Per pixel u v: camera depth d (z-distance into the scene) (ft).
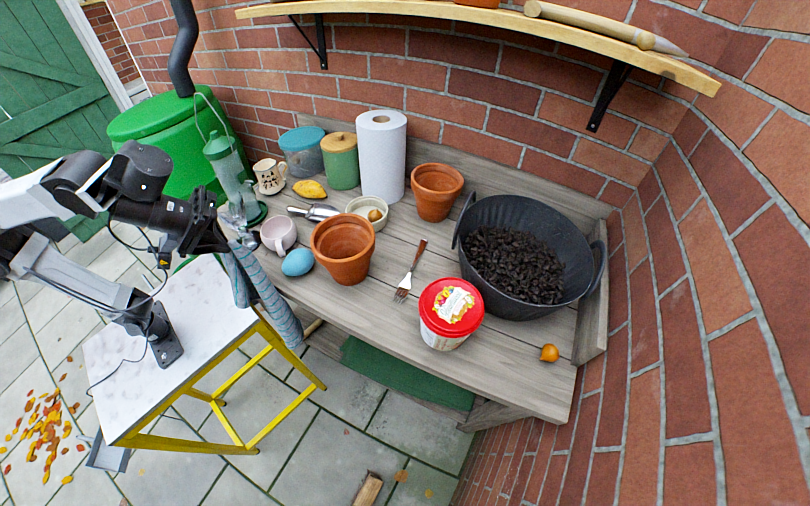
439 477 3.221
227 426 3.074
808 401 0.375
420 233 2.336
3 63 2.793
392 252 2.195
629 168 1.767
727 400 0.590
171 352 1.669
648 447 0.818
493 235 2.131
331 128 2.766
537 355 1.691
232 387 3.796
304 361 4.211
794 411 0.396
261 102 2.990
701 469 0.563
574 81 1.564
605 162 1.840
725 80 0.959
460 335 1.421
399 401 3.907
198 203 1.168
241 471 3.037
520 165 2.229
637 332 1.260
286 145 2.491
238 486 2.899
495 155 2.275
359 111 2.546
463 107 2.090
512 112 1.939
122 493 2.515
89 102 4.437
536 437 1.863
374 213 2.268
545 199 2.266
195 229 1.148
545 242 2.141
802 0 0.543
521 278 1.893
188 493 2.711
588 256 1.763
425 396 3.330
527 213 2.148
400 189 2.509
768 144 0.678
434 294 1.549
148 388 1.503
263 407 3.669
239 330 1.880
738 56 0.873
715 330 0.748
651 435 0.836
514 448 2.145
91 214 0.811
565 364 1.647
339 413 3.735
